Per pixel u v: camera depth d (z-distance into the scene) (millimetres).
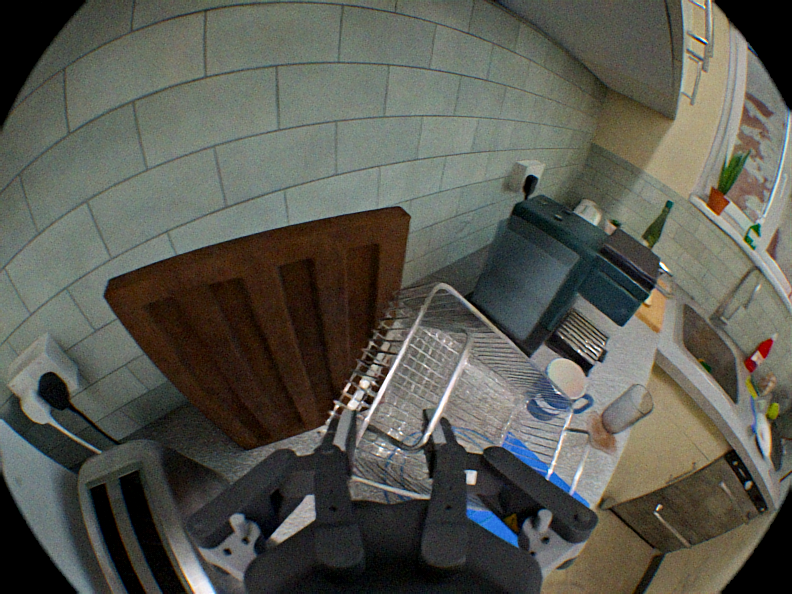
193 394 233
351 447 128
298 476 100
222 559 52
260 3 151
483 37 333
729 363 629
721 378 642
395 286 268
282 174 307
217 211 278
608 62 400
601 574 724
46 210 114
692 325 788
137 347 282
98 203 166
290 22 186
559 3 202
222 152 241
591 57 432
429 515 70
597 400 488
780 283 436
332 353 295
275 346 246
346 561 51
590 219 823
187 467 227
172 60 140
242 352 242
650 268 368
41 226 115
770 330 468
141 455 179
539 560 56
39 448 148
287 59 216
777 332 427
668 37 118
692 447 558
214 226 285
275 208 330
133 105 141
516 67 423
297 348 266
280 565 52
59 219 133
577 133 805
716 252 675
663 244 883
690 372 548
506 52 381
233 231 307
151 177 199
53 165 100
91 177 146
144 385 316
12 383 91
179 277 155
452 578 50
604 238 462
